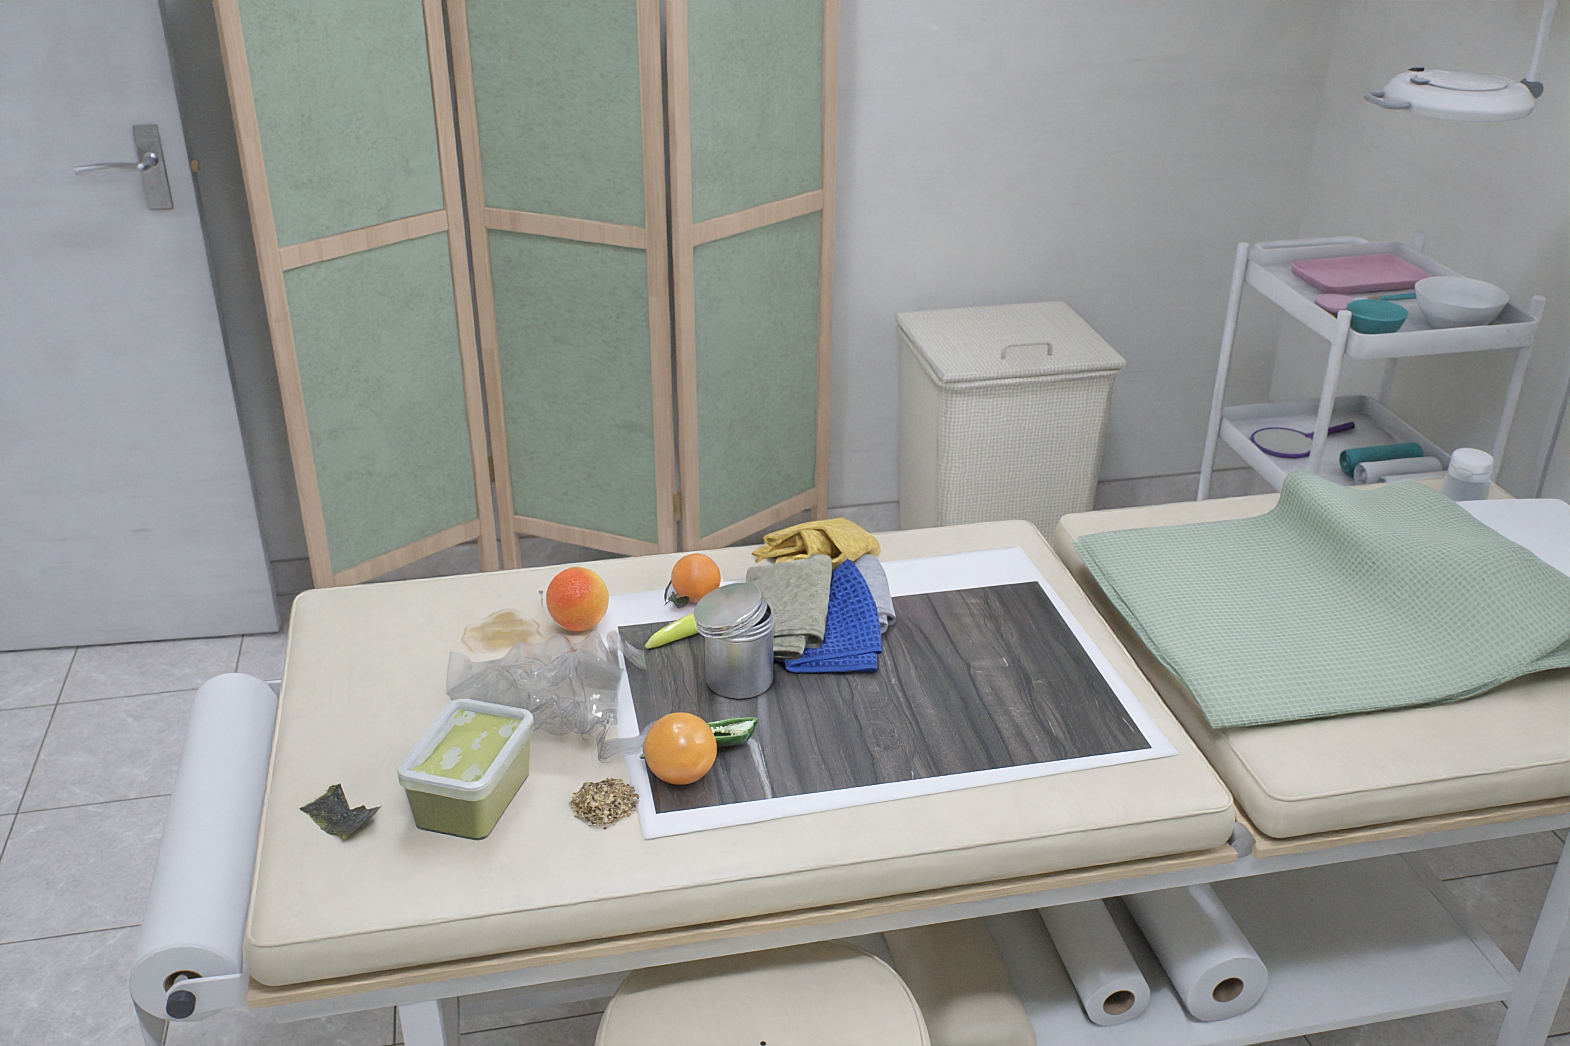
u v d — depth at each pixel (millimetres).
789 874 1542
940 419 2993
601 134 2701
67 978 2301
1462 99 2211
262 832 1584
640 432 2975
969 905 1638
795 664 1829
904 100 3055
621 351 2902
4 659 3055
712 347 2927
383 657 1861
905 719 1752
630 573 2042
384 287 2819
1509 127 2677
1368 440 2880
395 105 2700
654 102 2626
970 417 2985
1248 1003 1917
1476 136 2767
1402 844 1740
